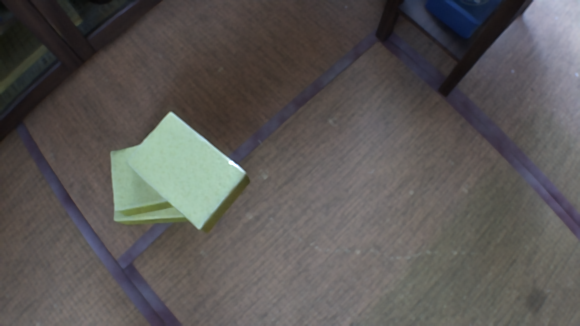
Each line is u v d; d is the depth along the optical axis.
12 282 0.760
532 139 0.875
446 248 0.800
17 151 0.848
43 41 0.727
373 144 0.863
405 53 0.934
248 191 0.829
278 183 0.835
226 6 0.964
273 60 0.918
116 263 0.781
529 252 0.797
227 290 0.771
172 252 0.790
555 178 0.847
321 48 0.930
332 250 0.797
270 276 0.781
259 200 0.824
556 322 0.752
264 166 0.845
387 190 0.834
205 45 0.929
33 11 0.652
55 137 0.858
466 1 0.725
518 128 0.882
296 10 0.962
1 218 0.800
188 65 0.913
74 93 0.892
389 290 0.775
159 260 0.785
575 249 0.799
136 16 0.900
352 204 0.825
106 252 0.785
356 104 0.889
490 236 0.807
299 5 0.967
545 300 0.766
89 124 0.868
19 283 0.760
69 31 0.766
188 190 0.626
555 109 0.901
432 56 0.932
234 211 0.817
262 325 0.753
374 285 0.778
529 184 0.842
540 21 0.981
